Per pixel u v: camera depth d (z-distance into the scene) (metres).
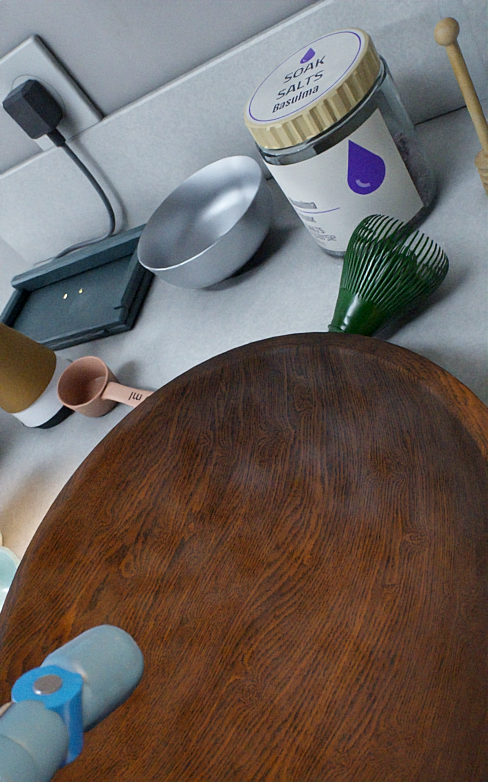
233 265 0.454
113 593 0.319
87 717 0.145
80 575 0.320
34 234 0.705
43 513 0.453
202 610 0.308
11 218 0.692
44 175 0.619
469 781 0.174
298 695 0.258
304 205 0.392
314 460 0.304
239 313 0.457
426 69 0.428
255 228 0.448
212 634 0.298
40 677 0.146
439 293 0.357
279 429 0.316
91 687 0.148
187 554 0.325
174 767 0.260
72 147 0.578
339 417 0.292
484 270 0.348
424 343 0.342
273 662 0.273
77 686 0.143
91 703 0.146
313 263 0.441
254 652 0.281
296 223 0.483
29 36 0.505
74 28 0.488
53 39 0.501
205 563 0.320
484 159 0.361
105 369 0.487
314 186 0.371
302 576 0.289
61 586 0.315
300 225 0.478
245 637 0.288
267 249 0.485
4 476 0.514
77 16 0.479
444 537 0.239
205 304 0.491
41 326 0.619
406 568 0.255
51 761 0.130
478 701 0.192
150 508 0.335
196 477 0.334
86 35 0.490
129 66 0.503
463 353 0.323
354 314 0.339
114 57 0.500
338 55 0.351
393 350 0.258
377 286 0.330
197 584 0.316
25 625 0.299
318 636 0.268
